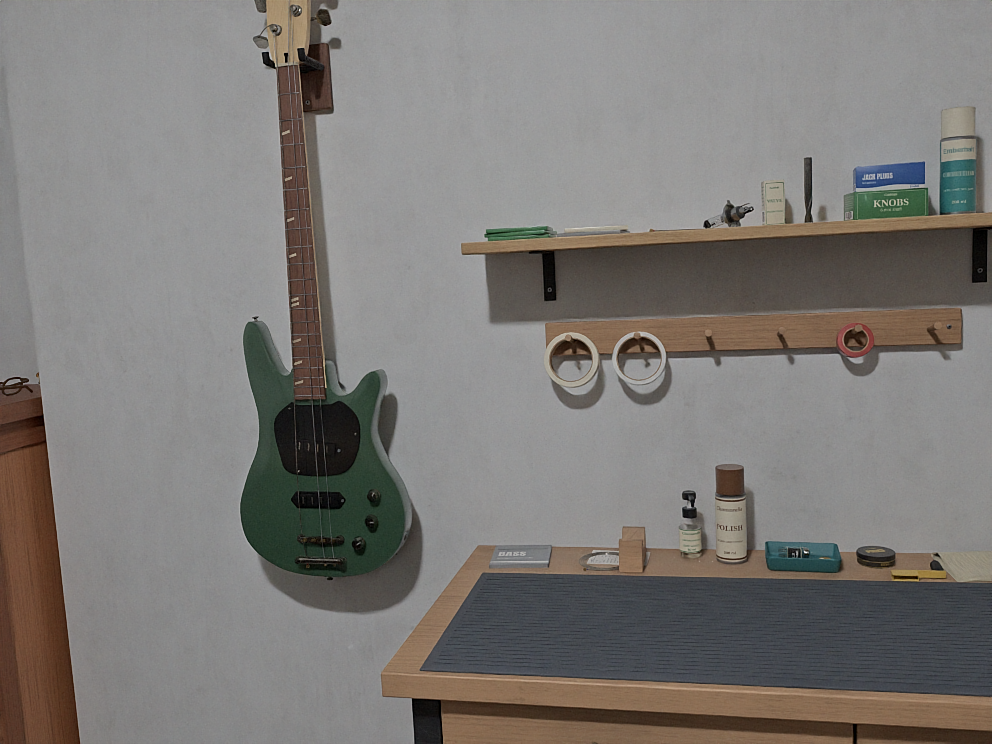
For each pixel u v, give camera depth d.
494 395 1.719
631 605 1.396
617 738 1.178
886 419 1.573
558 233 1.519
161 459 1.891
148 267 1.842
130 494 1.918
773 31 1.534
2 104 2.160
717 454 1.643
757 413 1.619
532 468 1.721
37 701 1.951
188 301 1.833
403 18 1.667
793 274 1.576
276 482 1.725
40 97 1.847
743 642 1.241
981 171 1.493
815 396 1.594
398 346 1.748
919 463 1.571
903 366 1.557
